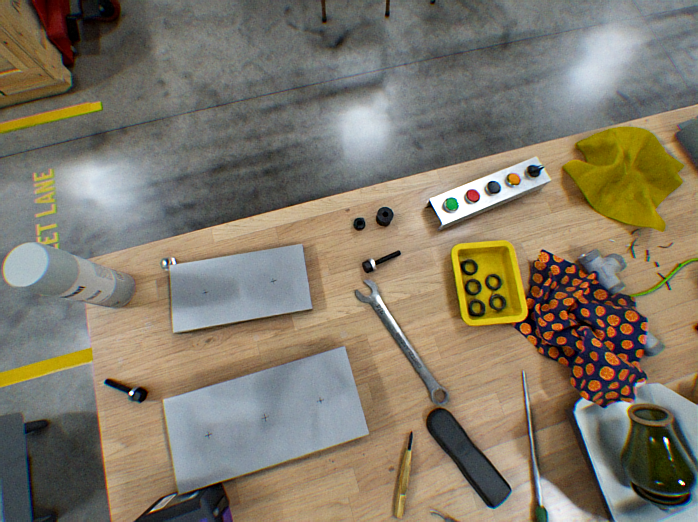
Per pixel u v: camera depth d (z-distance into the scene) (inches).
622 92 73.52
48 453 52.78
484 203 26.44
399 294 25.89
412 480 22.77
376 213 27.47
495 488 22.11
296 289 24.88
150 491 22.11
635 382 22.65
